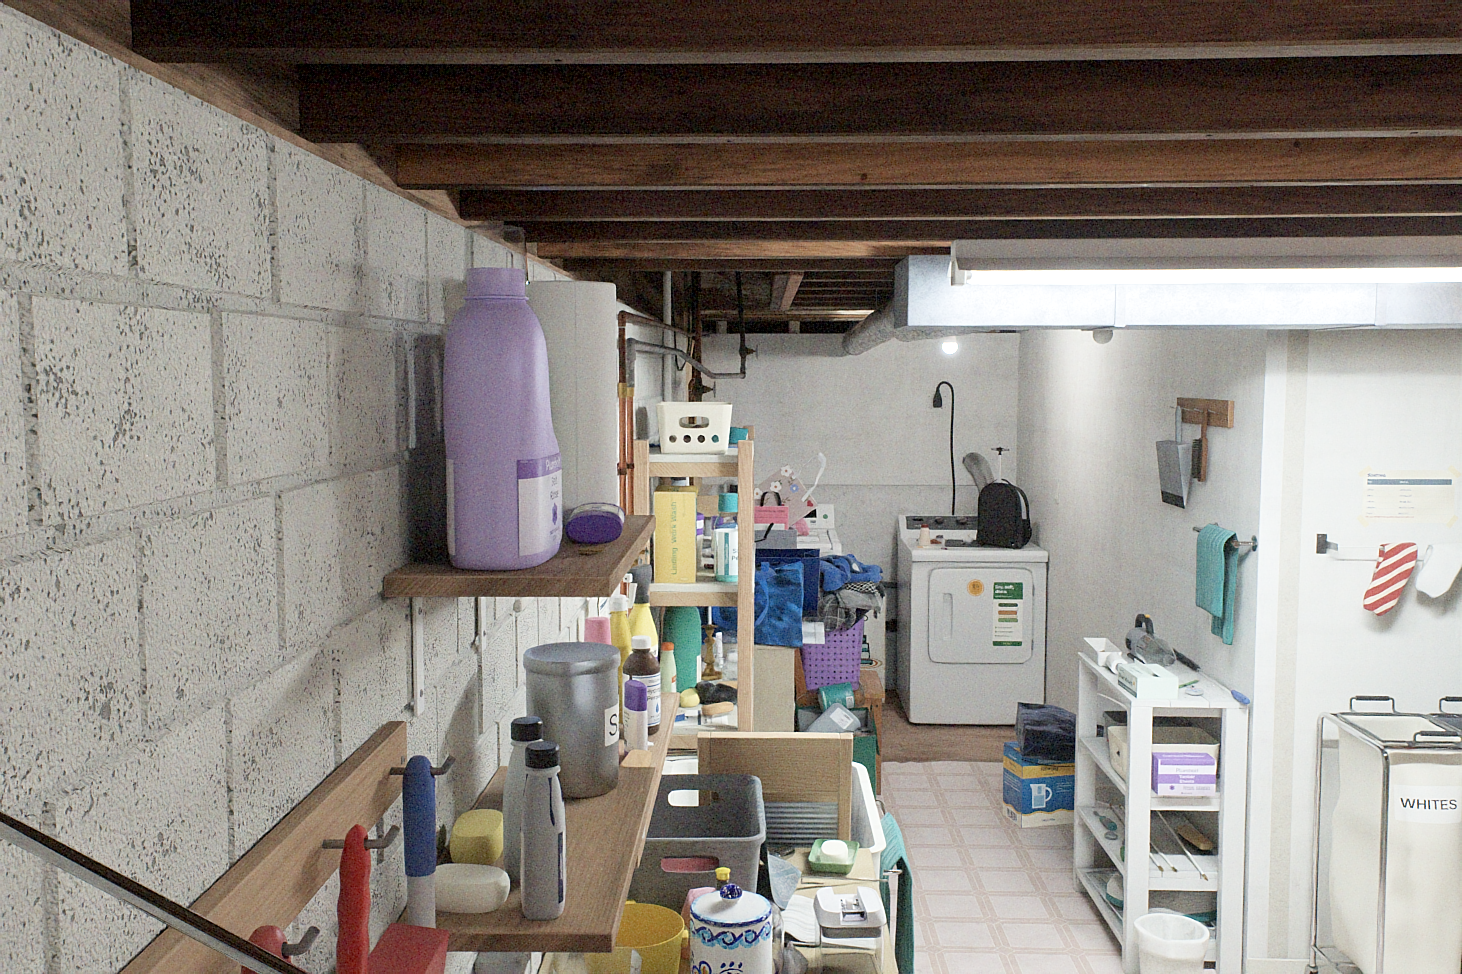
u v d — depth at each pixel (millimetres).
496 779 1574
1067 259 2700
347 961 921
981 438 7392
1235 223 2712
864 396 7388
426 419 1271
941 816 5323
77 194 628
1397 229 2705
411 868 1087
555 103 1529
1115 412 5341
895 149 1921
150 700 707
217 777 792
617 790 1532
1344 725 3629
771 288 5030
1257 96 1508
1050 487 6527
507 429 1129
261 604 861
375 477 1105
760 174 1929
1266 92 1507
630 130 1529
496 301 1144
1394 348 3753
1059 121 1516
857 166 1924
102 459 652
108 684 658
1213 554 3931
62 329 615
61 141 614
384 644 1135
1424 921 3487
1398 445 3777
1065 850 4956
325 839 926
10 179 573
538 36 1125
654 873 2215
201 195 768
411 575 1125
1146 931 3758
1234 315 3048
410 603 1217
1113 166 1915
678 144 1928
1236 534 3990
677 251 3147
